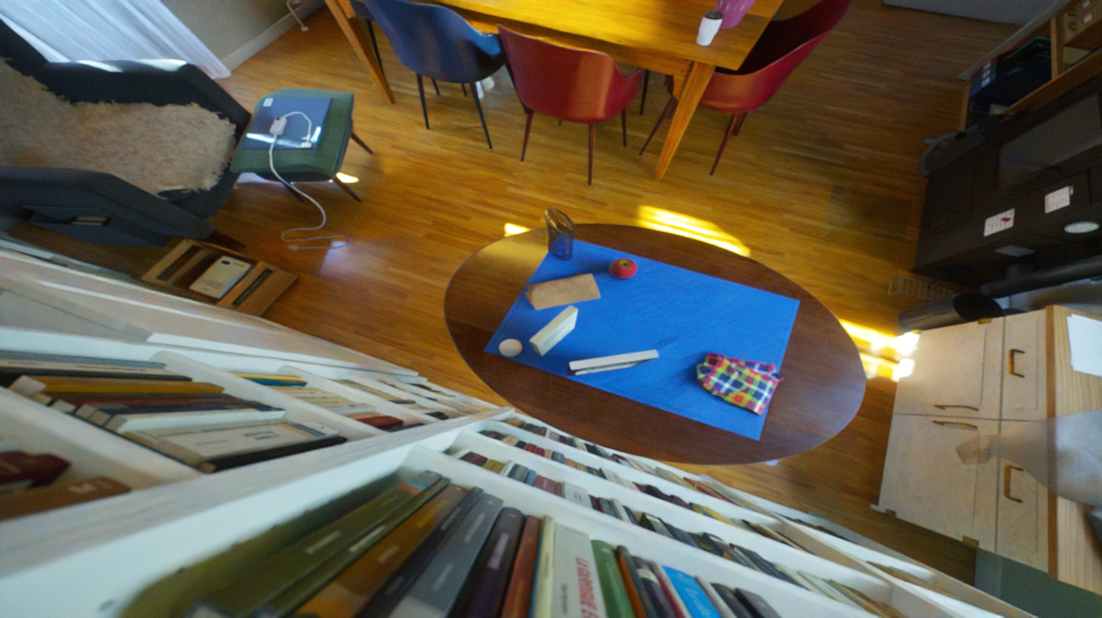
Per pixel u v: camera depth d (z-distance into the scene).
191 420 0.341
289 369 0.707
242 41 2.294
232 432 0.337
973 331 1.235
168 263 1.509
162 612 0.187
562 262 0.871
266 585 0.176
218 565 0.211
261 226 1.808
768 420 0.720
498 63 1.618
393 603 0.191
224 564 0.215
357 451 0.342
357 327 1.584
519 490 0.419
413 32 1.403
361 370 1.007
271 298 1.601
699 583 0.371
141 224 1.388
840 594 0.515
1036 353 1.032
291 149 1.492
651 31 1.247
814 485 1.322
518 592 0.251
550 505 0.413
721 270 0.861
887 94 2.189
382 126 2.095
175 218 1.393
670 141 1.635
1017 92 1.957
